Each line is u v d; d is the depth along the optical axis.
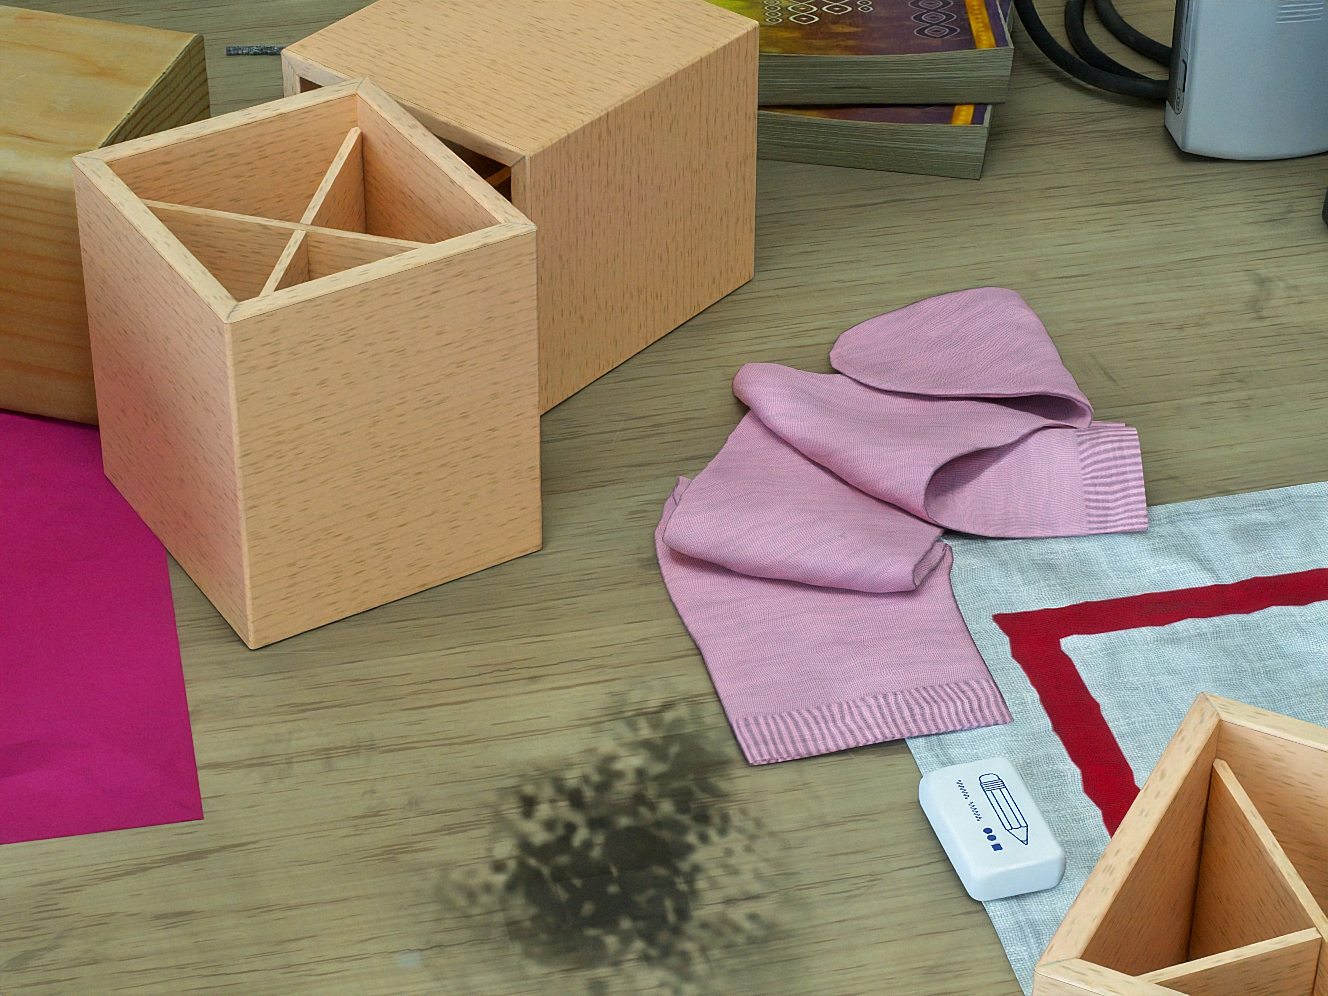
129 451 0.945
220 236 0.912
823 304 1.050
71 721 0.882
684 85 0.991
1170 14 1.209
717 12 1.013
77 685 0.894
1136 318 1.044
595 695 0.892
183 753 0.871
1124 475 0.957
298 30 1.196
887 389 0.993
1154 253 1.076
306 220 0.908
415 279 0.871
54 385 0.982
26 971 0.806
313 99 0.939
